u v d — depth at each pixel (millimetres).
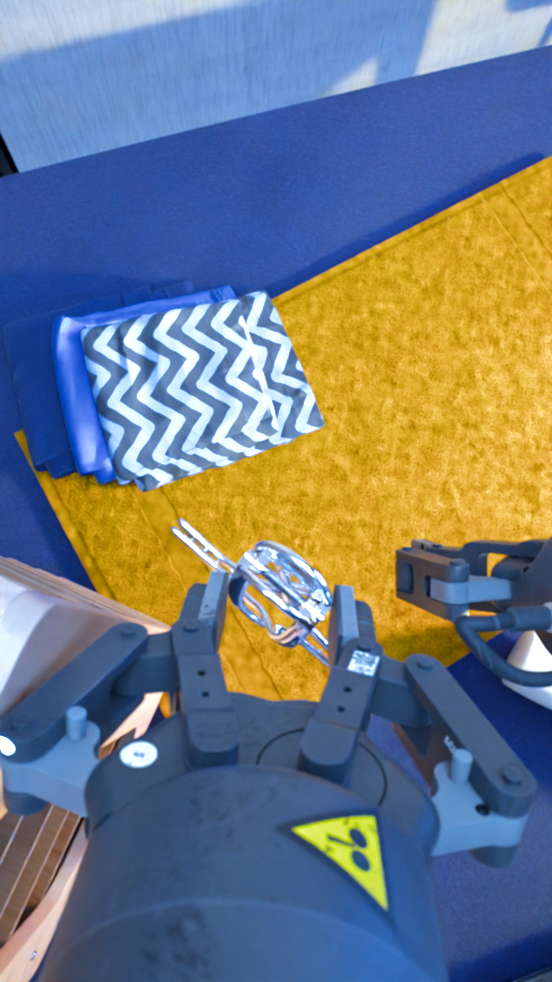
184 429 563
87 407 562
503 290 623
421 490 582
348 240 632
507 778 173
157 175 637
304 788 132
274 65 844
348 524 574
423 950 117
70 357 568
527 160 657
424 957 115
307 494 578
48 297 608
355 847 124
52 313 589
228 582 264
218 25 764
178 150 644
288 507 575
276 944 102
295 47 827
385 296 617
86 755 178
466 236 633
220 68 823
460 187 648
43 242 619
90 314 592
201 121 896
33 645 184
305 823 124
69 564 562
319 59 857
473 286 623
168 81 817
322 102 661
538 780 543
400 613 561
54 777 170
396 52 885
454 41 897
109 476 564
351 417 593
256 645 551
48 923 452
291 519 573
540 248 634
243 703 193
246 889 110
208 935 103
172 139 646
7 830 292
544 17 904
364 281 619
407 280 621
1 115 787
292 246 628
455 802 176
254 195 637
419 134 658
